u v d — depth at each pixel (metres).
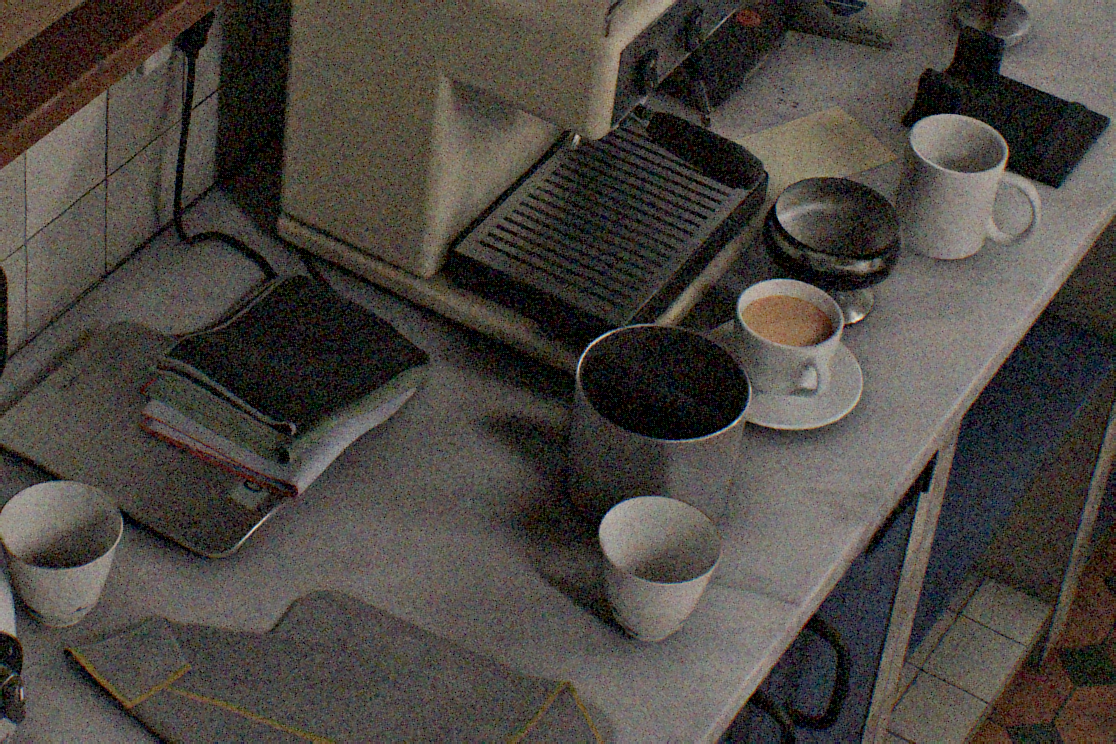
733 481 2.225
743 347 2.267
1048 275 2.449
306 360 2.283
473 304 2.322
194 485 2.161
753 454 2.250
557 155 2.432
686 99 2.607
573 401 2.159
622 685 2.051
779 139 2.579
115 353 2.274
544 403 2.283
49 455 2.178
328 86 2.292
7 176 2.191
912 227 2.454
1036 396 2.946
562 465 2.228
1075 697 3.265
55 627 2.063
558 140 2.455
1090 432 3.098
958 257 2.457
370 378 2.257
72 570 2.001
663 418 2.245
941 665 3.158
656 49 2.184
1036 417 2.920
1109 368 2.991
